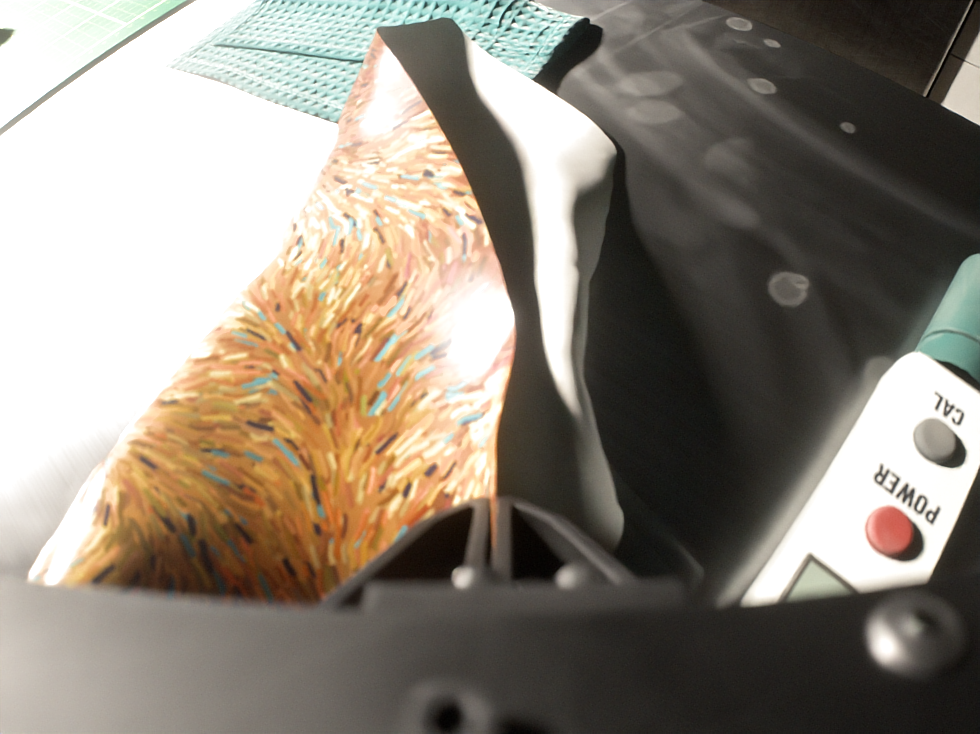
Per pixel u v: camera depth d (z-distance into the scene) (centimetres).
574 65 25.4
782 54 25.6
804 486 15.0
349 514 13.2
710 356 17.2
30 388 17.9
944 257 18.8
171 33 30.5
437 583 9.4
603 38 26.6
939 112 23.3
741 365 17.0
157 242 21.1
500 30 26.5
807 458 15.4
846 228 19.6
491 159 20.7
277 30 28.5
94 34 31.5
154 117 25.7
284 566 12.0
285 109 25.0
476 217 15.9
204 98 26.1
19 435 16.9
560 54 25.7
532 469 12.8
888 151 21.8
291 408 14.0
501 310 14.4
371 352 15.1
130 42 30.6
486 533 8.4
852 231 19.6
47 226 22.3
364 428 14.2
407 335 15.2
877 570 11.6
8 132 27.0
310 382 14.5
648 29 26.9
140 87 27.5
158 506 11.2
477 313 14.7
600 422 16.3
